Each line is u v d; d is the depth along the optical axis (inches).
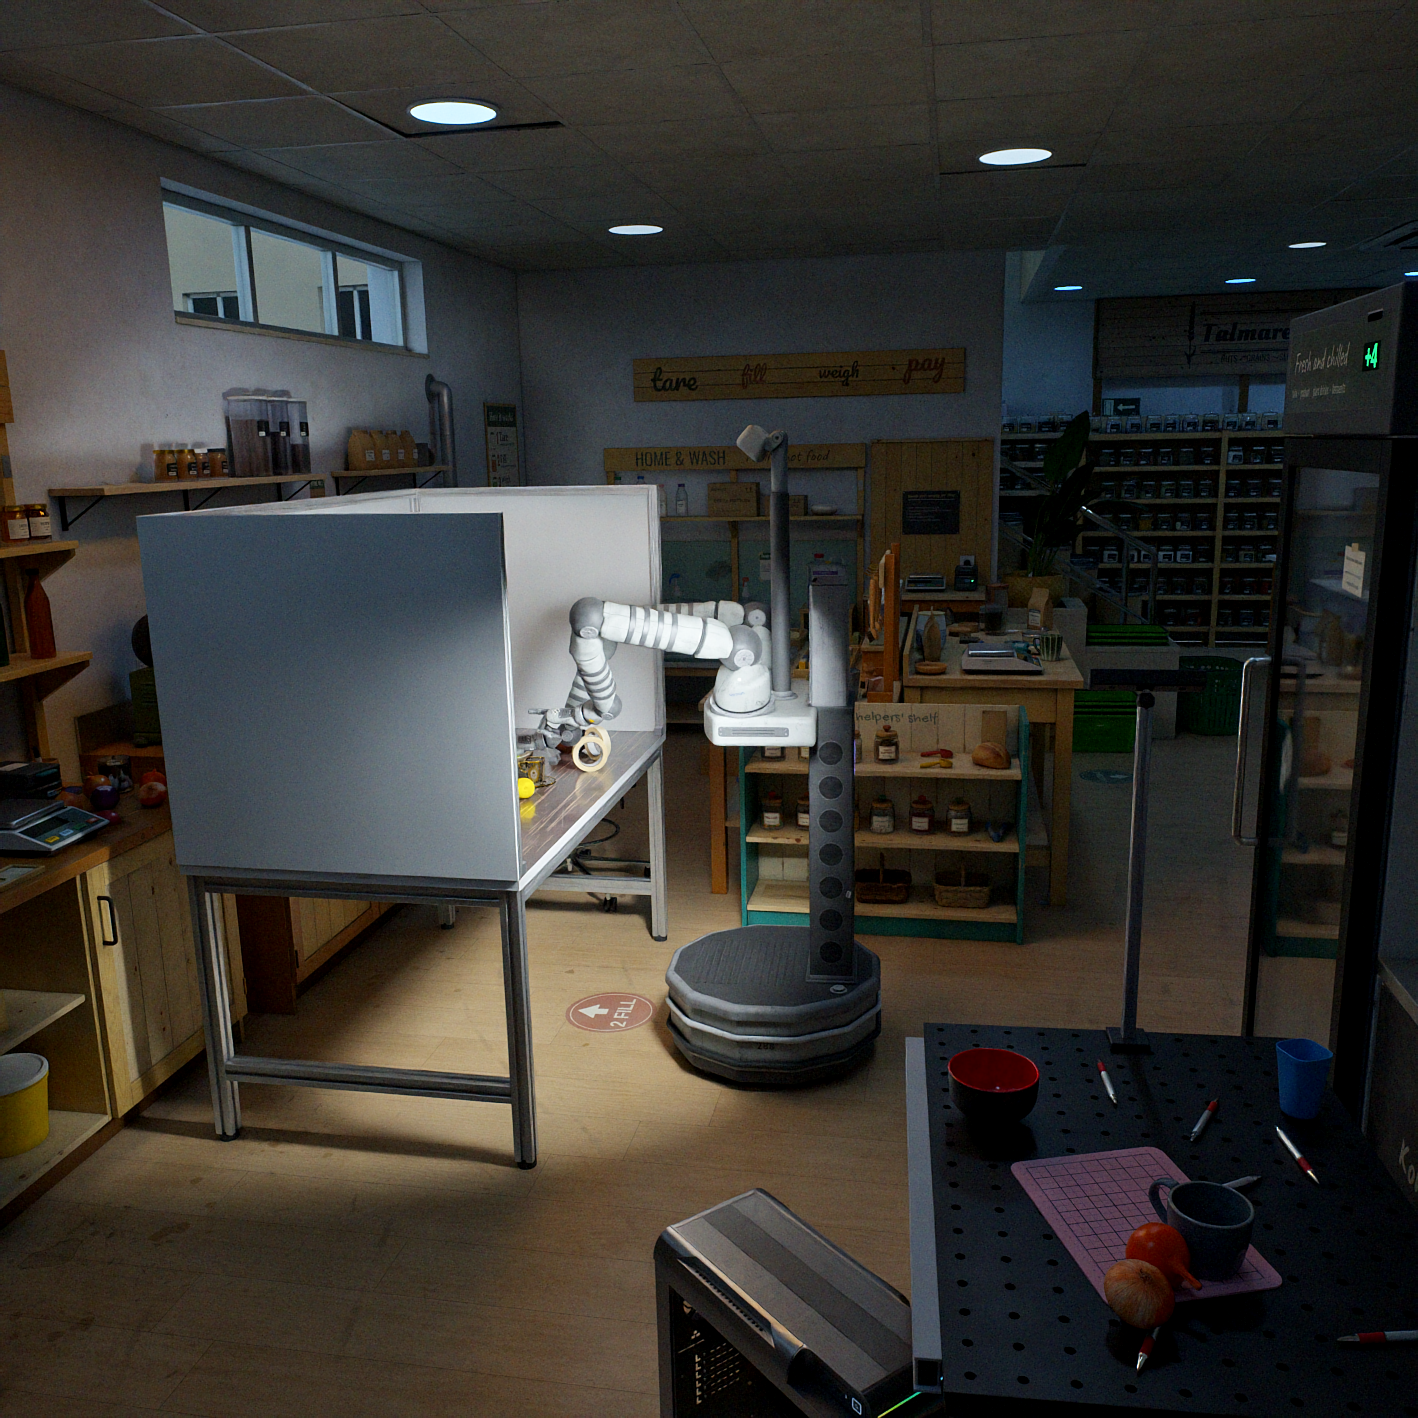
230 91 147.08
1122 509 413.69
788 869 190.44
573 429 311.75
